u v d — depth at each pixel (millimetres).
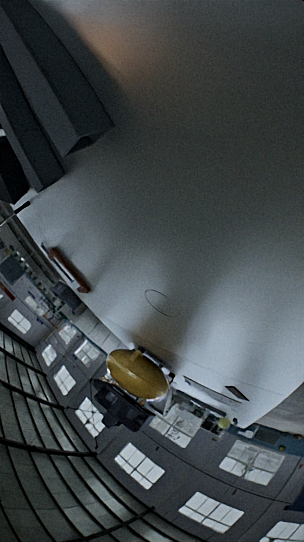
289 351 180
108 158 151
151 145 118
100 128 109
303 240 95
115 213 210
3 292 18428
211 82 59
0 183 253
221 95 63
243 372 320
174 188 138
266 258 127
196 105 76
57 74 67
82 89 87
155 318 389
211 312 236
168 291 268
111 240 263
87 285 574
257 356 240
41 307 22679
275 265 125
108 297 508
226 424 1924
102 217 233
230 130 78
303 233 92
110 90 90
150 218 181
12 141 151
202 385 688
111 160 151
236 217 122
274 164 77
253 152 80
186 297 248
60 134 105
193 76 60
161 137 108
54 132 107
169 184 137
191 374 633
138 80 76
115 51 57
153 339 547
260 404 444
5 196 285
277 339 182
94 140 138
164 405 5251
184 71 59
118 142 130
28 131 148
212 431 6970
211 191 120
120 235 239
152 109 92
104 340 3781
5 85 88
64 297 2875
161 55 54
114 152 142
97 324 3599
